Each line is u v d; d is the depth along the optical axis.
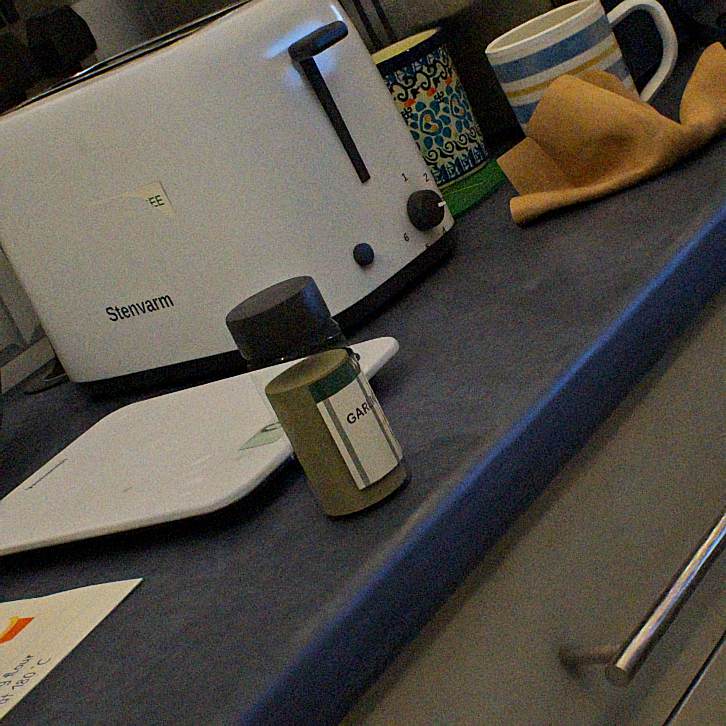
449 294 1.032
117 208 1.068
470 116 1.300
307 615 0.688
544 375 0.824
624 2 1.170
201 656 0.698
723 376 0.967
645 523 0.887
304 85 1.038
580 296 0.912
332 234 1.034
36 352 1.383
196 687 0.672
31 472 1.090
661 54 1.317
